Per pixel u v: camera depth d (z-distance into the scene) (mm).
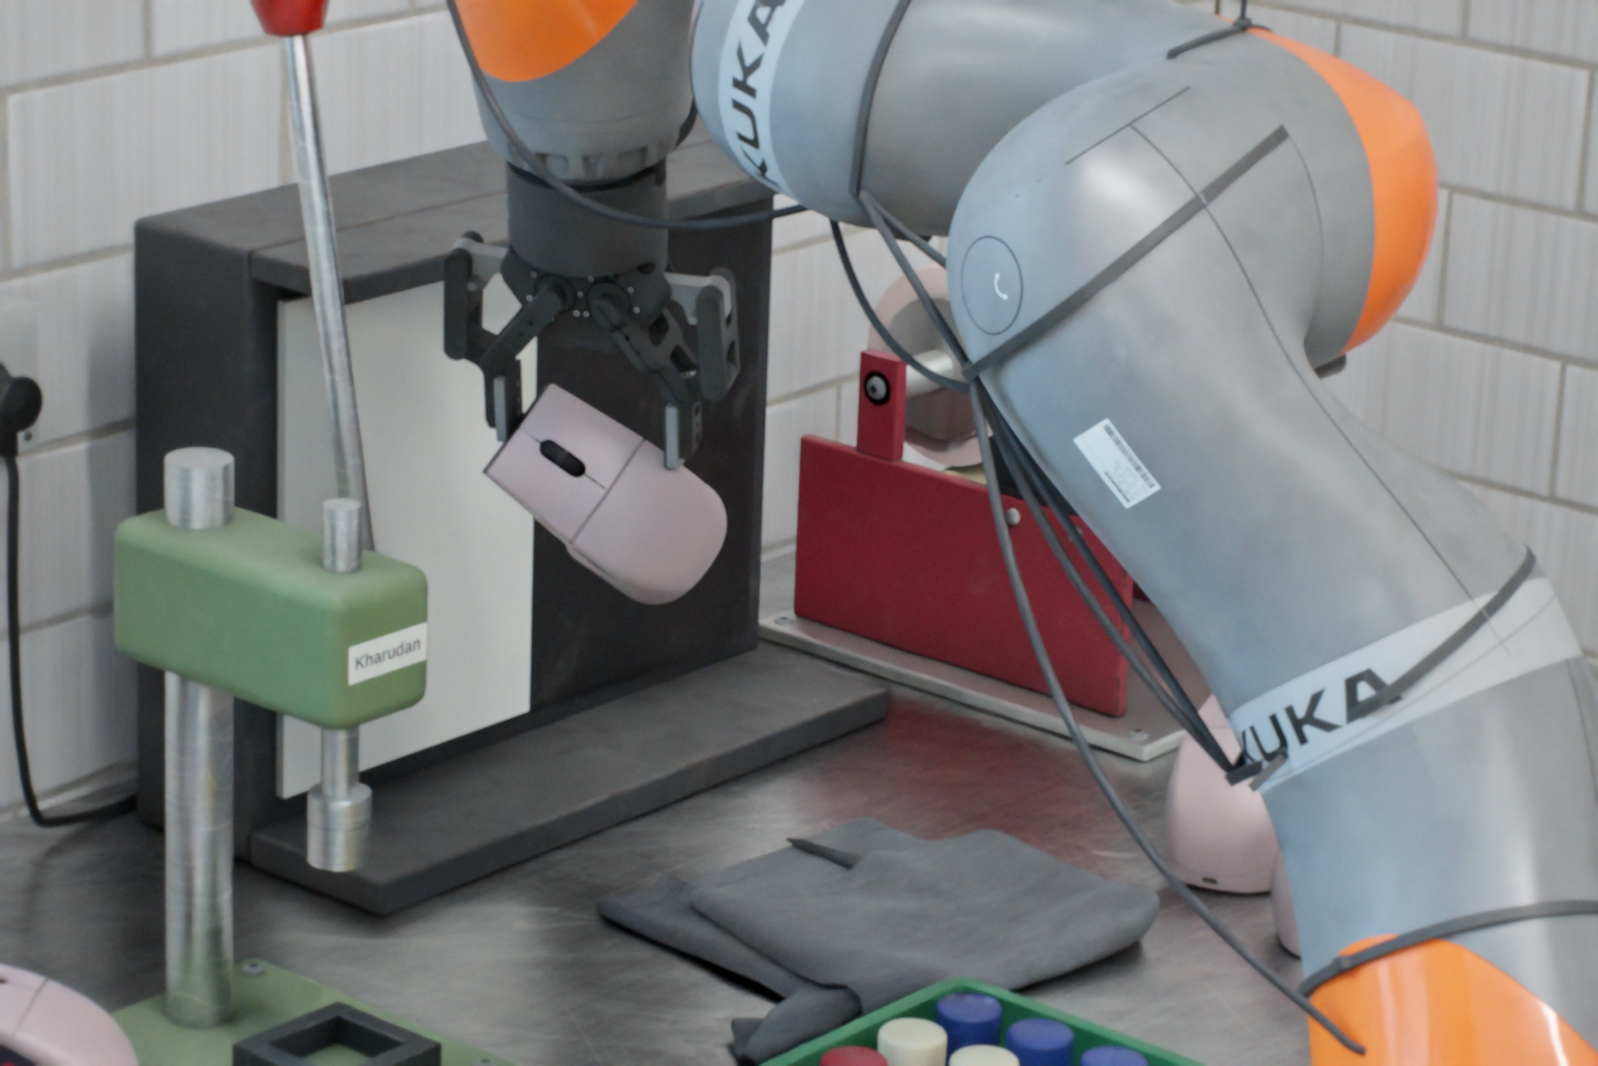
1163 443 1793
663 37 2133
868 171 1951
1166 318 1789
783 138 1965
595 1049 2340
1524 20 3172
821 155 1955
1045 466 1840
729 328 2244
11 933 2448
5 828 2582
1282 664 1807
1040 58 1931
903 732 2772
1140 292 1789
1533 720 1792
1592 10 3137
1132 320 1788
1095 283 1786
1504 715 1789
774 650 2897
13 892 2499
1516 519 3261
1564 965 1754
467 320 2270
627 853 2581
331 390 2227
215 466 2226
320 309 2220
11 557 2471
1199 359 1790
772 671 2804
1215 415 1789
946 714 2803
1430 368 3280
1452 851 1772
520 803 2590
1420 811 1781
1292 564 1796
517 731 2690
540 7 2102
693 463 2747
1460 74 3213
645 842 2597
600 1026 2366
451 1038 2313
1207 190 1804
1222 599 1812
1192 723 1848
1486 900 1763
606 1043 2347
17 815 2616
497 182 2592
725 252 2725
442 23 2728
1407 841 1780
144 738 2577
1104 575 1883
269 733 2532
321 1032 2290
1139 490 1806
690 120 2211
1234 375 1792
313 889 2517
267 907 2492
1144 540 1819
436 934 2467
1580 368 3203
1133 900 2478
